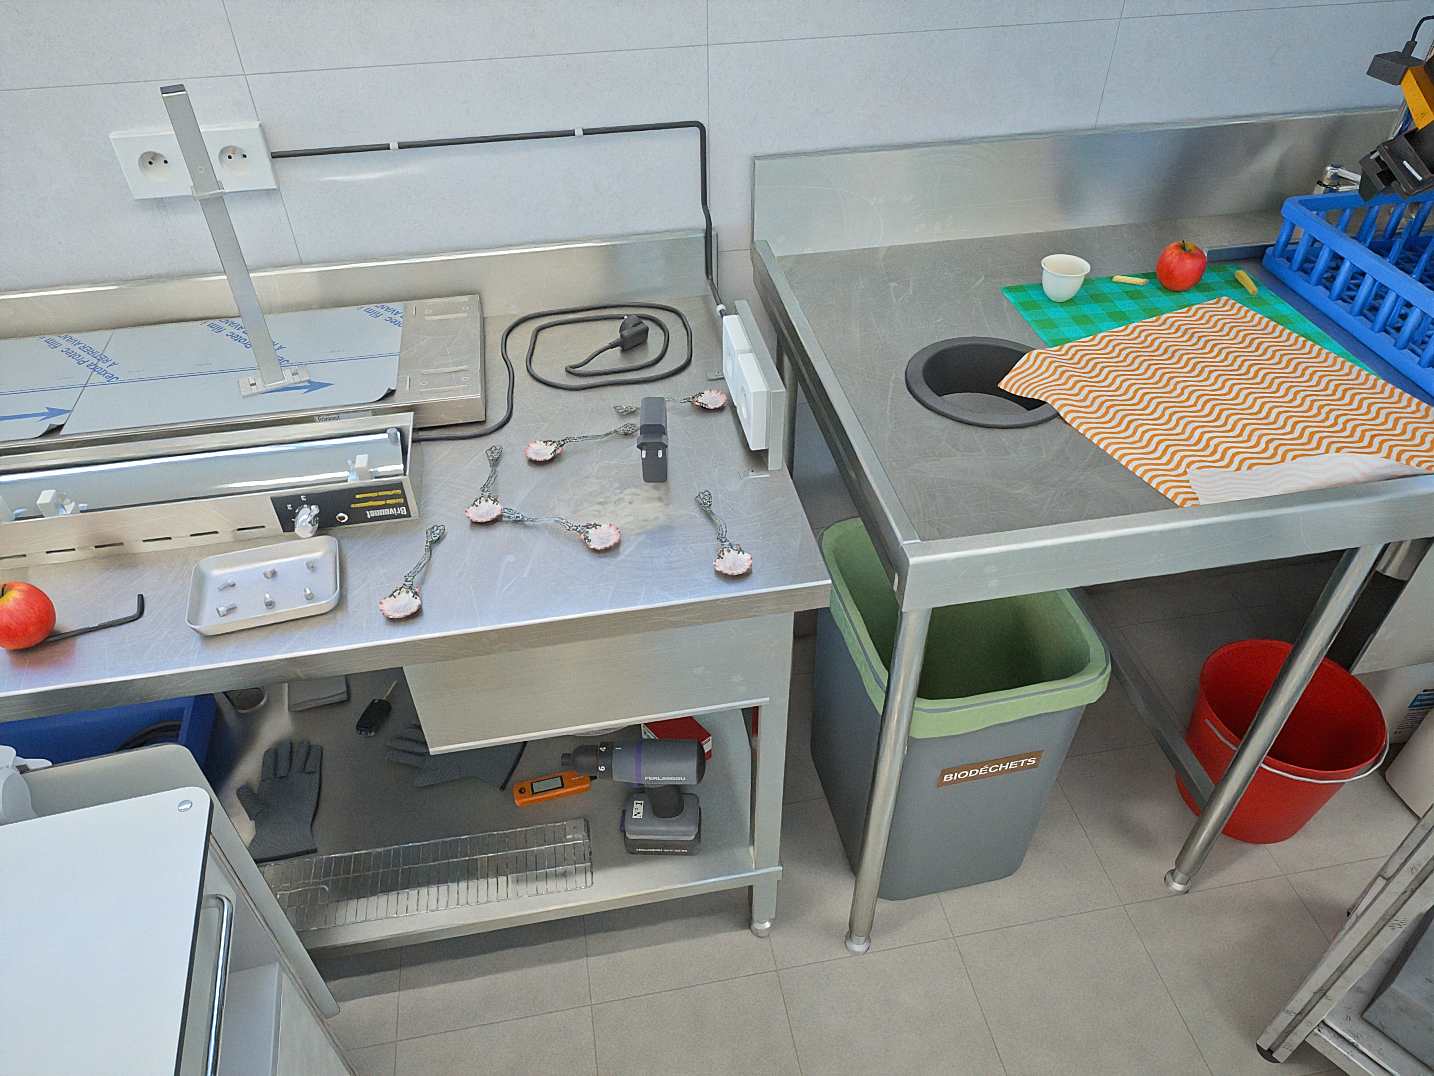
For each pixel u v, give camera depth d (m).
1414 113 1.178
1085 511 1.076
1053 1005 1.569
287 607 1.045
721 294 1.602
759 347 1.213
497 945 1.651
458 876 1.499
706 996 1.585
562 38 1.316
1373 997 1.413
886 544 1.045
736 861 1.519
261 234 1.411
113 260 1.397
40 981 0.729
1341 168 1.533
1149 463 1.135
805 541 1.119
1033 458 1.148
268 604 1.043
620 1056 1.518
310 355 1.337
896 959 1.627
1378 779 1.876
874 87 1.432
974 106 1.477
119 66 1.246
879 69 1.417
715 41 1.353
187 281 1.395
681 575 1.080
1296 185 1.626
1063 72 1.468
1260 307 1.404
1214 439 1.168
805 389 1.308
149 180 1.321
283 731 1.713
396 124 1.348
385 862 1.524
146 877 0.790
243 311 1.206
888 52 1.404
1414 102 1.174
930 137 1.495
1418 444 1.156
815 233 1.528
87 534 1.088
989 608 1.751
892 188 1.503
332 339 1.368
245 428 1.235
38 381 1.295
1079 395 1.234
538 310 1.519
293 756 1.673
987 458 1.149
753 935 1.660
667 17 1.323
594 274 1.498
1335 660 2.098
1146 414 1.208
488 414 1.314
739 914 1.688
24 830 0.823
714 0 1.320
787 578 1.075
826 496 1.924
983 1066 1.502
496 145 1.390
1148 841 1.783
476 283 1.473
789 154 1.454
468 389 1.272
